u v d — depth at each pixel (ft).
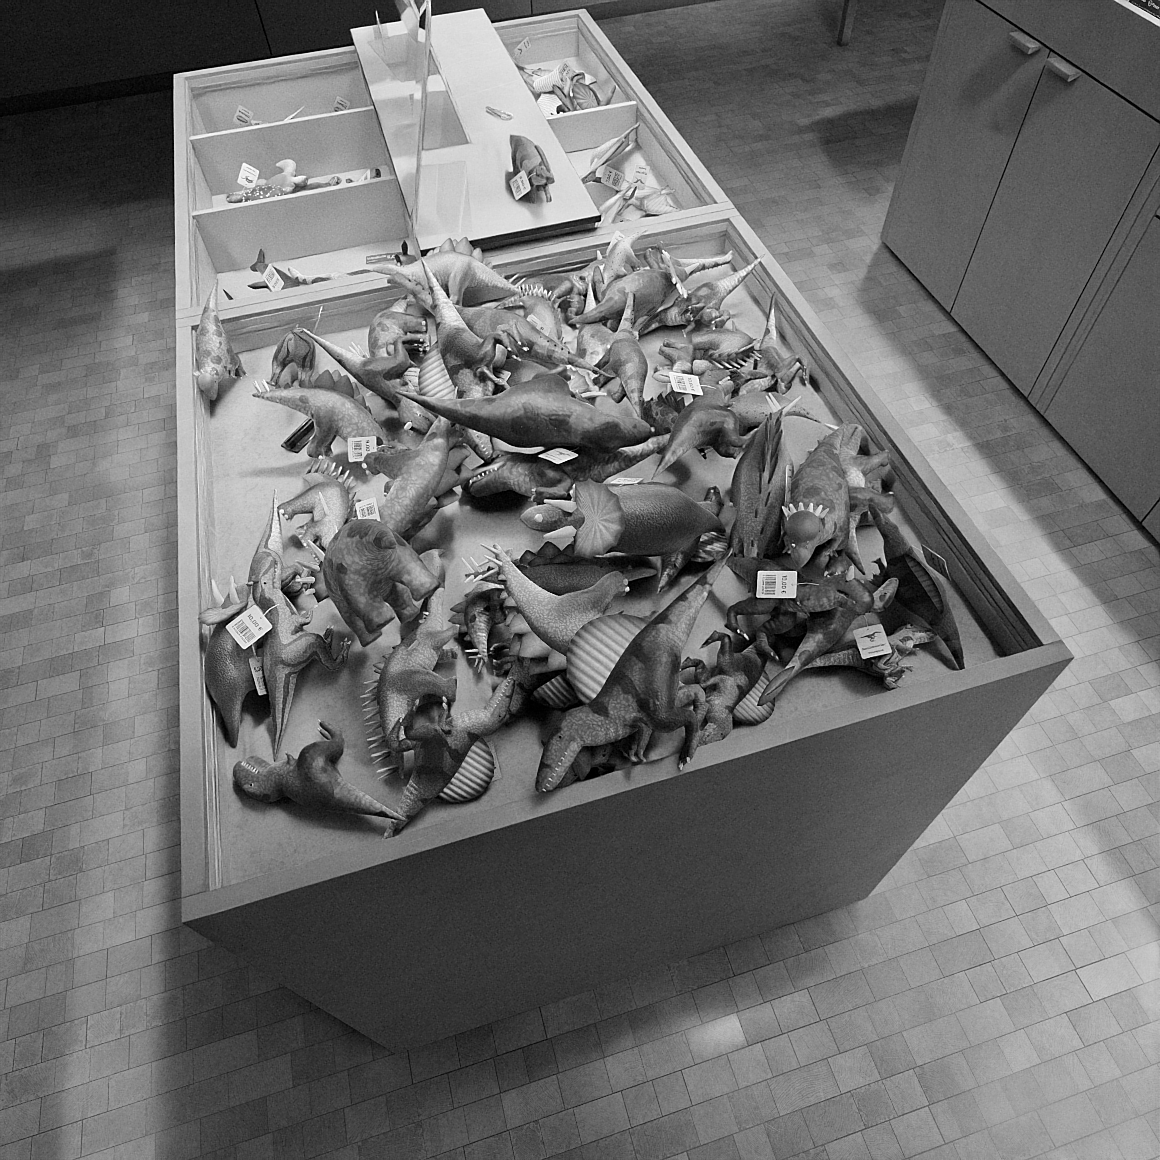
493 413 3.151
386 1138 4.540
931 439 7.488
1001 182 7.294
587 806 2.581
